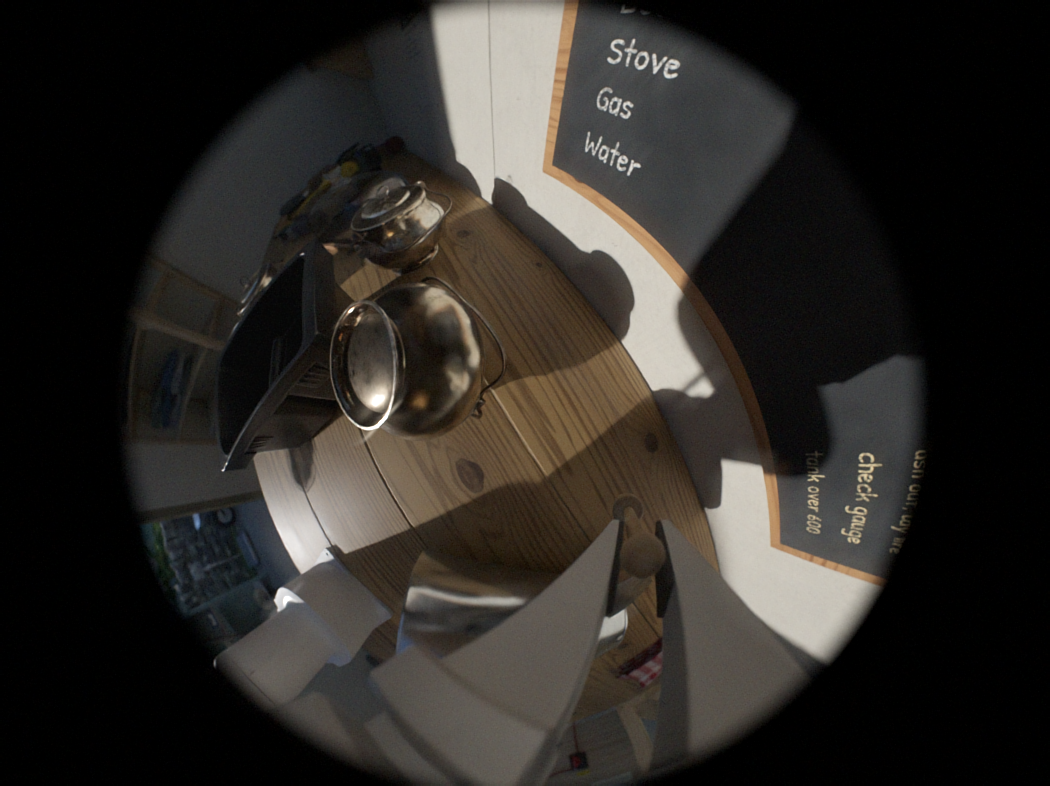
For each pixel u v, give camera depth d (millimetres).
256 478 707
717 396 116
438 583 80
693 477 181
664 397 180
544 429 181
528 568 159
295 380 87
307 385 101
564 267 205
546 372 188
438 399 101
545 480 174
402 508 162
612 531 55
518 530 165
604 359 194
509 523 166
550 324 196
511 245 212
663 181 55
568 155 83
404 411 98
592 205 114
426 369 92
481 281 201
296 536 139
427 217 142
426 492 166
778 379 58
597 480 176
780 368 55
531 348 191
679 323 120
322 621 64
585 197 106
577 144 70
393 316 86
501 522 166
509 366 188
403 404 95
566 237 167
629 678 106
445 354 96
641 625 144
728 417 111
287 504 145
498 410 181
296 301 122
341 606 94
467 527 163
